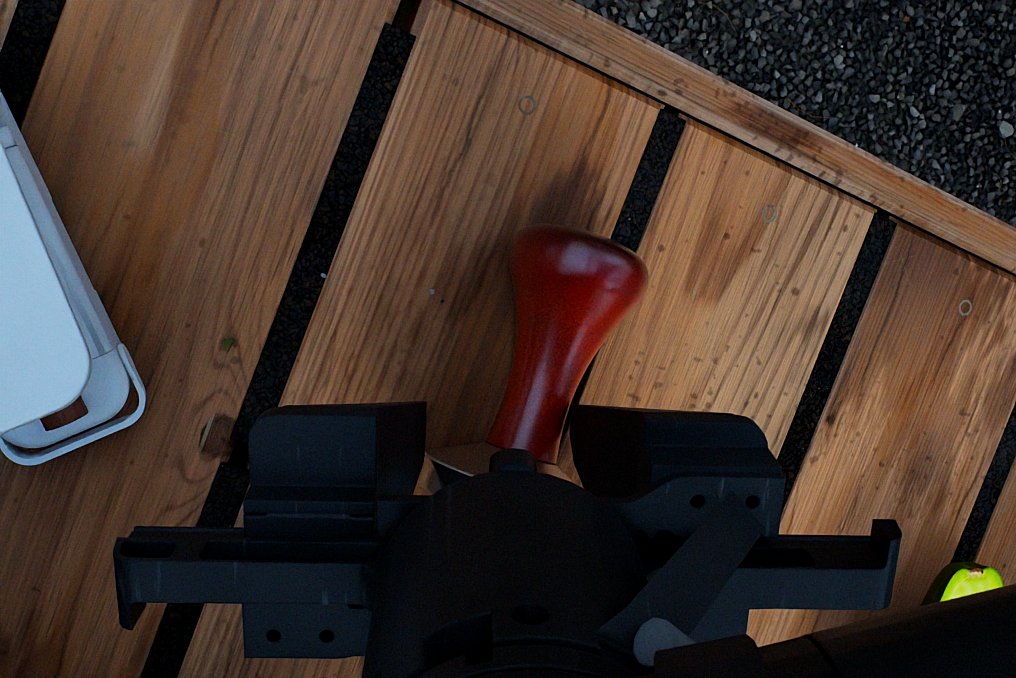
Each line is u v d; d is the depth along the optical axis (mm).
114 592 306
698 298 350
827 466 377
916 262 375
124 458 301
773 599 218
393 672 155
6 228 236
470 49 313
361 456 227
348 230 310
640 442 233
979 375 392
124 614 215
